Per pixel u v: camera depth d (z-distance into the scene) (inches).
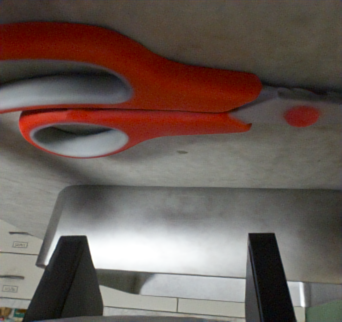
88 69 5.01
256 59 4.54
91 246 8.45
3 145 7.61
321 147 6.54
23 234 69.29
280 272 2.10
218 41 4.31
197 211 8.41
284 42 4.23
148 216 8.55
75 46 3.98
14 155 8.06
